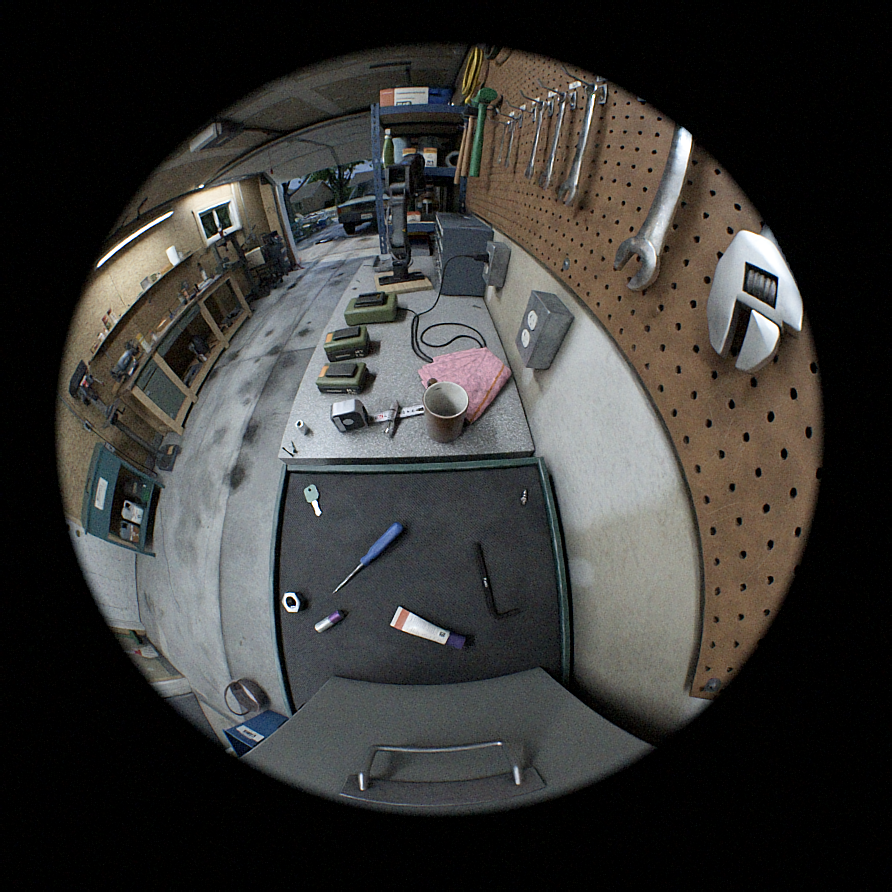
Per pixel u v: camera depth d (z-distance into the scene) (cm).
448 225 54.0
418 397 49.3
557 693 11.2
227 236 148.1
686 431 10.5
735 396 5.7
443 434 40.3
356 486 32.9
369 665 19.0
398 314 66.6
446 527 30.4
